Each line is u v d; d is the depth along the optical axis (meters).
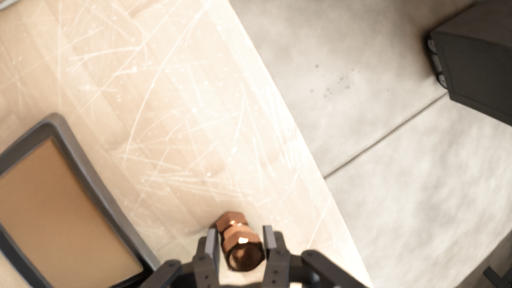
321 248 0.307
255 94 0.231
